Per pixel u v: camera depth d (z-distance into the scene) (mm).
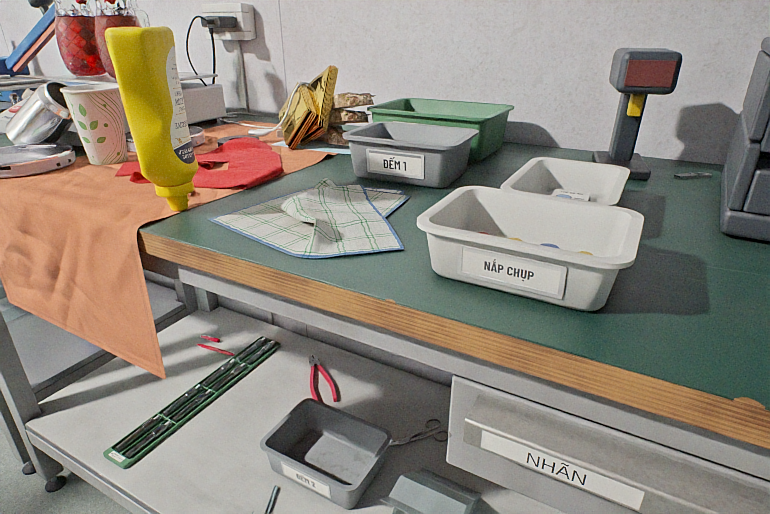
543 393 366
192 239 488
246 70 1136
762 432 279
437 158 609
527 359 338
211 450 981
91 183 659
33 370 1209
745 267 429
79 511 1102
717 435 313
